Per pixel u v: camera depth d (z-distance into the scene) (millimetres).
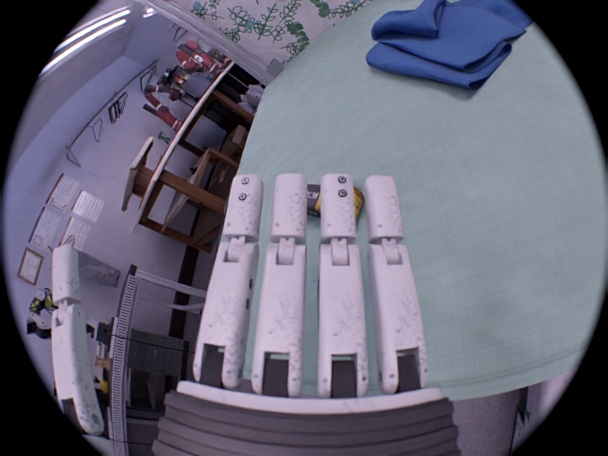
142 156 1232
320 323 66
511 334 65
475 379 68
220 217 1769
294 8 409
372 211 87
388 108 181
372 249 82
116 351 595
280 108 389
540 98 76
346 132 211
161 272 2174
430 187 127
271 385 53
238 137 2032
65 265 59
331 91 274
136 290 793
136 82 2372
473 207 102
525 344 57
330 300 69
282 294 70
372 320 121
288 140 298
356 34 318
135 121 2310
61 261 59
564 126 62
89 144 1740
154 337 1618
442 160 126
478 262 91
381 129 177
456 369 77
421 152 140
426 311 101
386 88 194
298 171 244
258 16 424
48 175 1271
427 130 142
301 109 316
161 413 1489
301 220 86
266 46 510
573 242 53
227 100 1931
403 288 70
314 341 142
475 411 397
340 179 91
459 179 113
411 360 57
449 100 135
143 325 1803
